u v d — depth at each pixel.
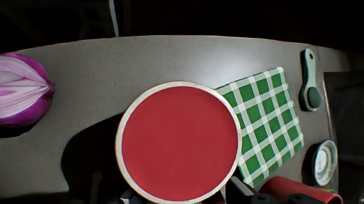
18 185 0.124
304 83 0.269
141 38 0.186
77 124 0.155
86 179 0.151
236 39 0.231
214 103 0.100
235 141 0.102
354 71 0.379
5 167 0.121
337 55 0.349
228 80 0.218
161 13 1.153
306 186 0.178
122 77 0.175
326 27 2.031
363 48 2.661
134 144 0.083
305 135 0.264
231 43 0.227
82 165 0.152
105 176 0.158
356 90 0.482
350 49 2.312
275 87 0.233
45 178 0.136
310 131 0.270
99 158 0.158
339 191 0.382
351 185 0.384
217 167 0.097
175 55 0.197
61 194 0.140
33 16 0.776
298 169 0.251
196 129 0.095
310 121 0.273
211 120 0.099
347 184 0.397
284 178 0.217
